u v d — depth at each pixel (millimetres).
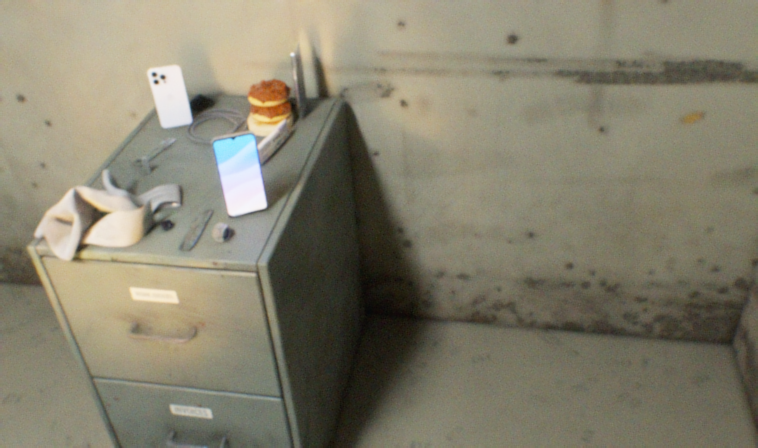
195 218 1342
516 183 1786
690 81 1554
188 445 1530
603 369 1914
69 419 1897
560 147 1705
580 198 1776
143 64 1789
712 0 1449
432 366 1962
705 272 1833
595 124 1654
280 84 1593
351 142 1807
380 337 2064
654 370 1899
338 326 1785
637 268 1866
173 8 1685
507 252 1916
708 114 1589
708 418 1766
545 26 1544
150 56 1772
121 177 1487
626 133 1652
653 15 1488
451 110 1702
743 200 1695
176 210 1375
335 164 1660
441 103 1697
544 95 1636
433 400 1868
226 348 1369
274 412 1457
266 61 1720
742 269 1807
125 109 1880
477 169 1783
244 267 1238
